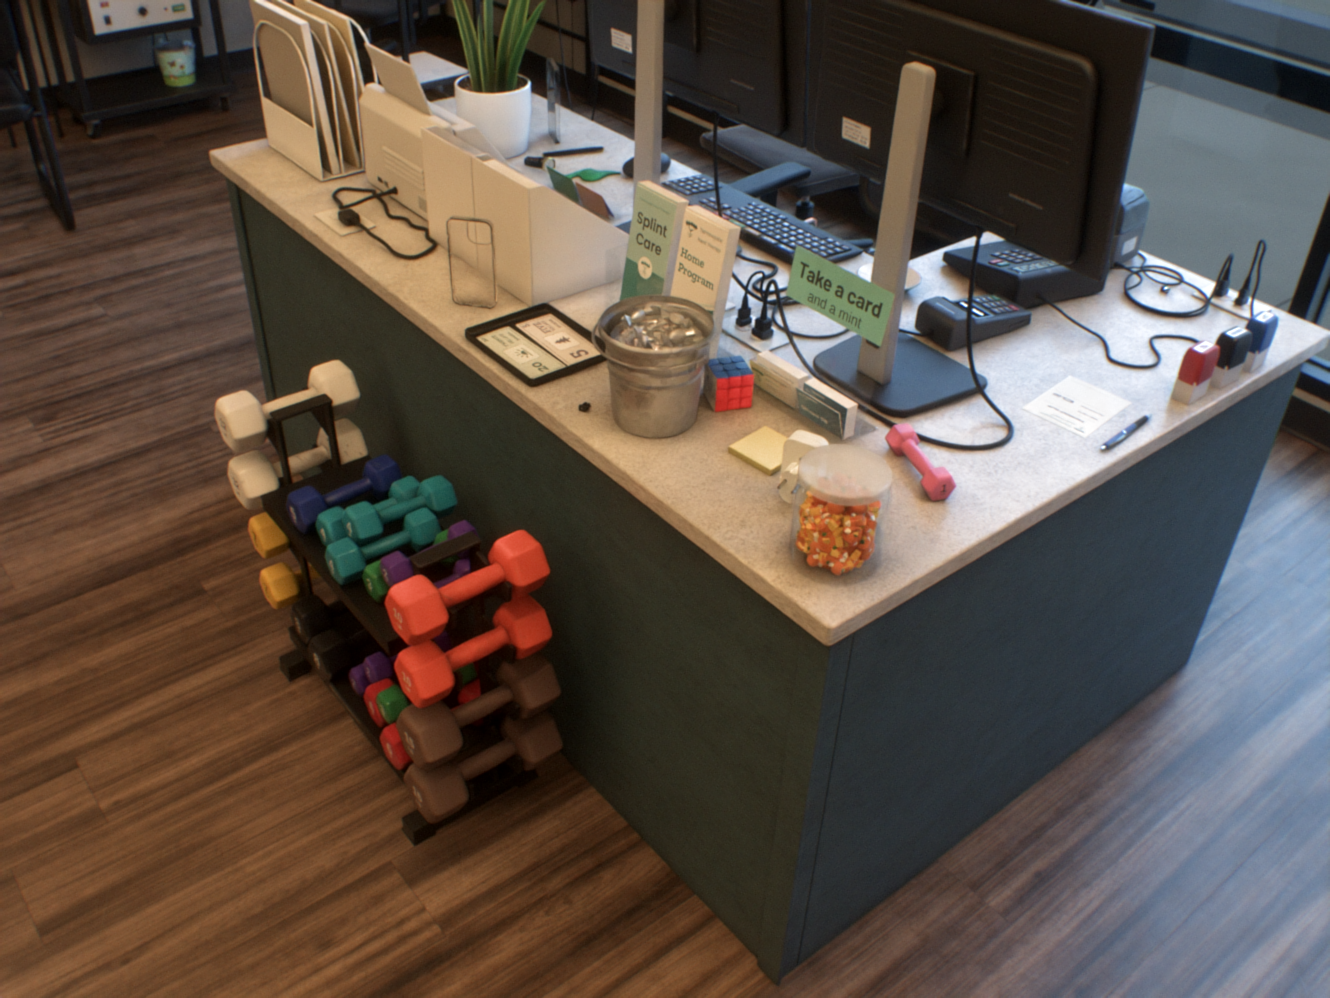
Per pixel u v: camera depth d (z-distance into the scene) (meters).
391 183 2.275
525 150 2.529
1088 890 1.995
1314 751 2.255
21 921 1.882
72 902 1.915
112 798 2.088
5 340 3.364
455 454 2.102
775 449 1.635
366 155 2.319
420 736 1.797
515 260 1.950
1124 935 1.926
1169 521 1.968
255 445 2.089
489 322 1.892
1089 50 1.389
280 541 2.212
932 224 2.741
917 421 1.721
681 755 1.833
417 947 1.877
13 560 2.596
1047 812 2.127
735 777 1.725
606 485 1.718
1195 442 1.872
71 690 2.292
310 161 2.373
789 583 1.427
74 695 2.282
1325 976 1.868
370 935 1.891
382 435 2.351
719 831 1.824
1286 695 2.375
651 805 1.982
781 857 1.687
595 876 1.995
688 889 1.980
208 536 2.684
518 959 1.866
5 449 2.933
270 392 2.811
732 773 1.728
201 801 2.091
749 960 1.877
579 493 1.791
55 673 2.327
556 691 1.922
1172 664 2.377
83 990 1.792
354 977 1.831
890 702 1.612
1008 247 2.127
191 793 2.105
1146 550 1.963
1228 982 1.858
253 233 2.537
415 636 1.672
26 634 2.412
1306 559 2.729
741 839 1.778
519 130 2.461
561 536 1.889
